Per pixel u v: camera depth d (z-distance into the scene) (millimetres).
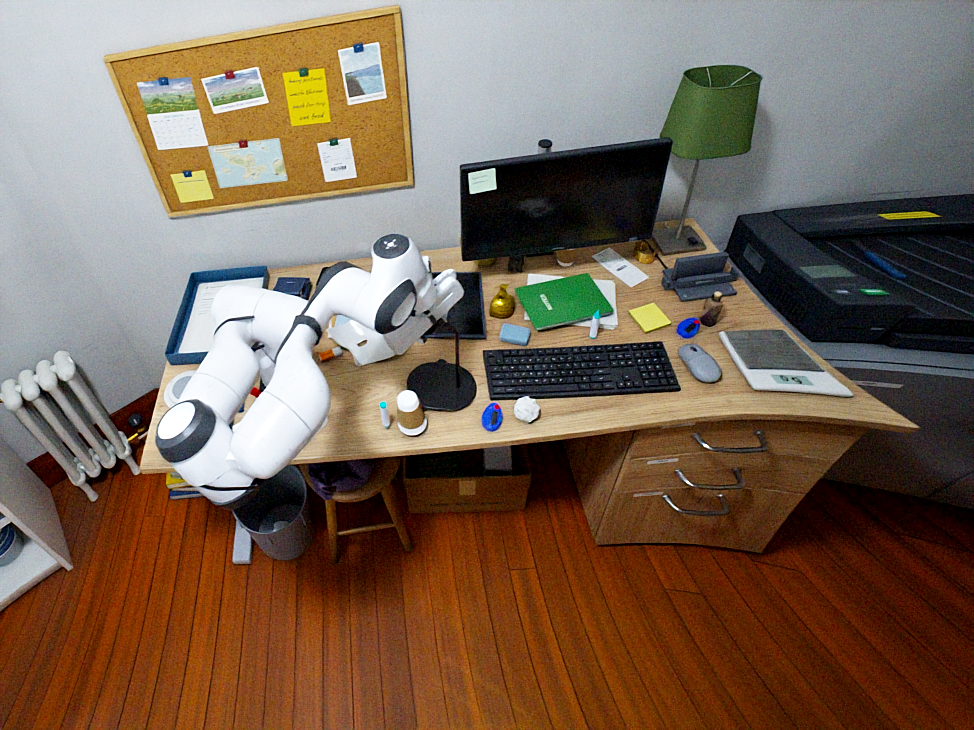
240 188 1642
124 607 1768
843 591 1594
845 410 1175
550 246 1478
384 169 1596
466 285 1613
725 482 1399
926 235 1532
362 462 1487
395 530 1835
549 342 1423
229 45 1382
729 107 1273
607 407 1253
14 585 1807
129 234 1773
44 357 1920
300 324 1032
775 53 1381
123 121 1529
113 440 2021
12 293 1756
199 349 1591
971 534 1704
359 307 1023
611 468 1463
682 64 1401
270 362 1208
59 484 2168
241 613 1703
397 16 1329
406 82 1450
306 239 1776
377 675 1523
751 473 1364
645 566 1619
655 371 1282
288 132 1527
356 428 1329
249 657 1605
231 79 1435
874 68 1417
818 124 1503
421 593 1665
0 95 1483
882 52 1395
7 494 1682
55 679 1668
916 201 1571
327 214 1714
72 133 1553
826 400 1190
